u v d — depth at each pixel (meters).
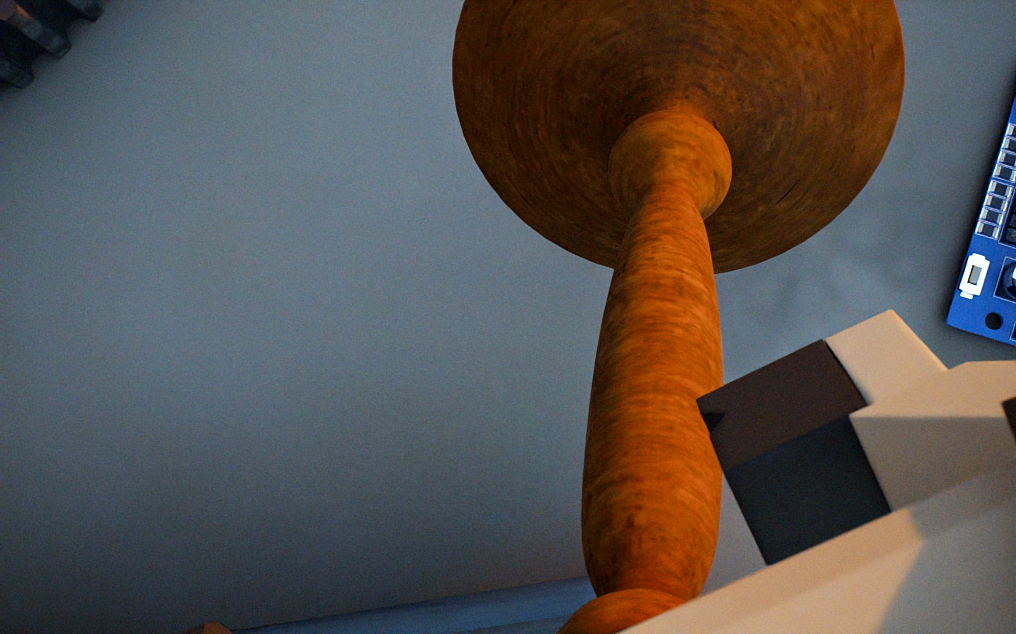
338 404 0.295
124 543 0.296
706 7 0.198
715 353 0.154
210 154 0.302
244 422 0.297
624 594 0.121
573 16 0.202
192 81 0.303
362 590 0.292
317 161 0.300
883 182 0.291
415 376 0.295
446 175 0.298
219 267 0.300
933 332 0.288
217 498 0.296
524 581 0.290
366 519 0.293
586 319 0.293
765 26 0.199
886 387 0.096
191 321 0.299
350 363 0.296
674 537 0.130
